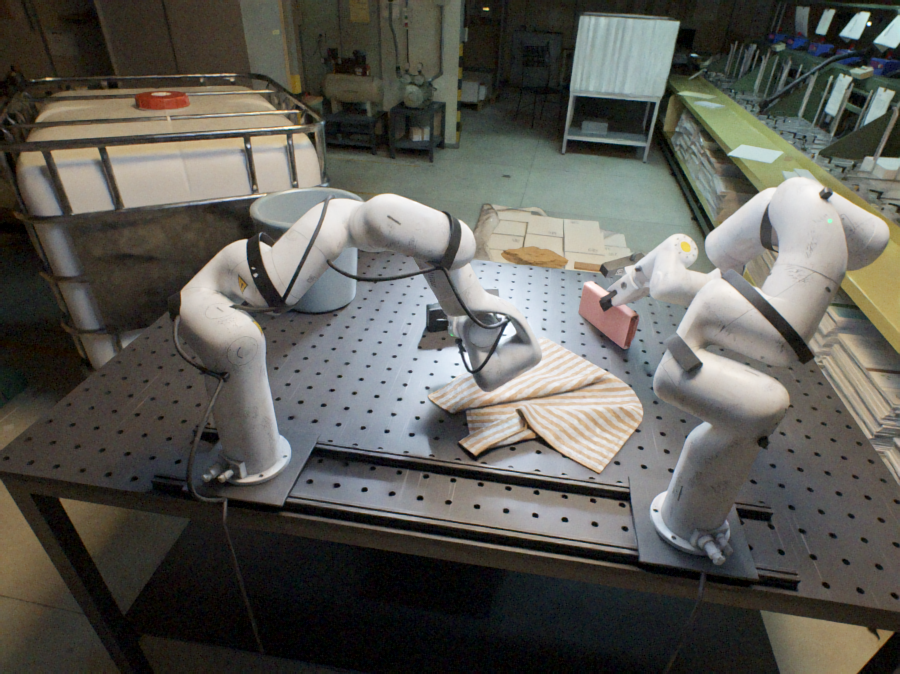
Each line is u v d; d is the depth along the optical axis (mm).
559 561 881
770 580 852
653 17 6279
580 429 1117
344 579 1514
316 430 1097
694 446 803
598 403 1201
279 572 1523
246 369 832
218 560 1545
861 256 783
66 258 1809
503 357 1019
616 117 8273
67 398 1144
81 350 2084
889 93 3311
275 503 910
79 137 1772
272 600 1454
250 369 839
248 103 2397
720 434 762
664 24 5391
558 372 1291
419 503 956
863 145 3255
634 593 1517
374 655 1348
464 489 987
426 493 976
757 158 3428
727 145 3713
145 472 987
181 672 1513
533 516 957
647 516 922
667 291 1108
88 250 1785
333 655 1344
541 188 5238
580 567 883
